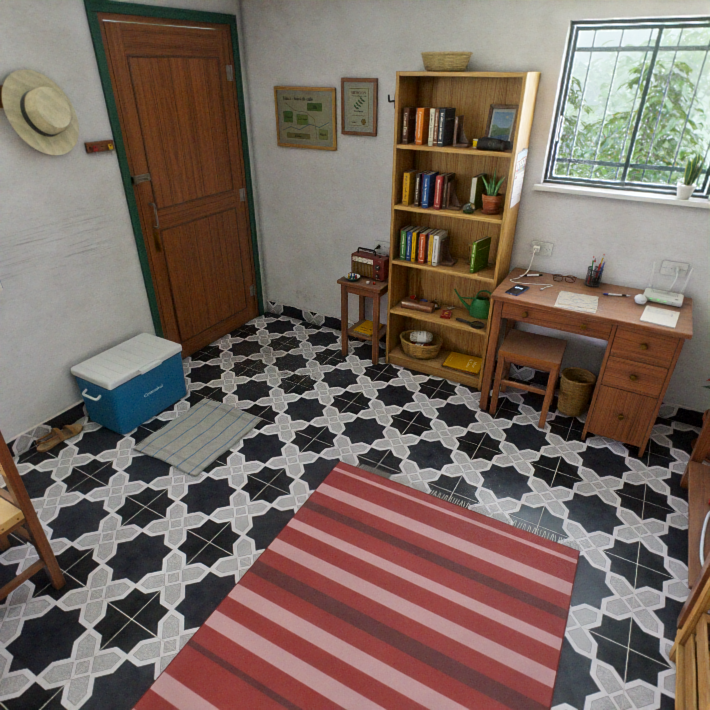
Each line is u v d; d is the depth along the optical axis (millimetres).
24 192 2418
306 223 3727
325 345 3790
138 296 3133
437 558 2146
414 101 2908
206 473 2596
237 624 1889
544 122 2677
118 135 2744
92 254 2799
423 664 1765
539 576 2072
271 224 3896
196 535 2254
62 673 1741
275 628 1876
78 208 2666
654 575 2085
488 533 2262
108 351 2967
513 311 2720
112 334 3039
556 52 2520
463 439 2841
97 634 1860
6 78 2215
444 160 3014
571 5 2412
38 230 2518
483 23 2624
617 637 1858
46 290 2627
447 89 2836
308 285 3972
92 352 2951
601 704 1662
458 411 3071
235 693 1682
